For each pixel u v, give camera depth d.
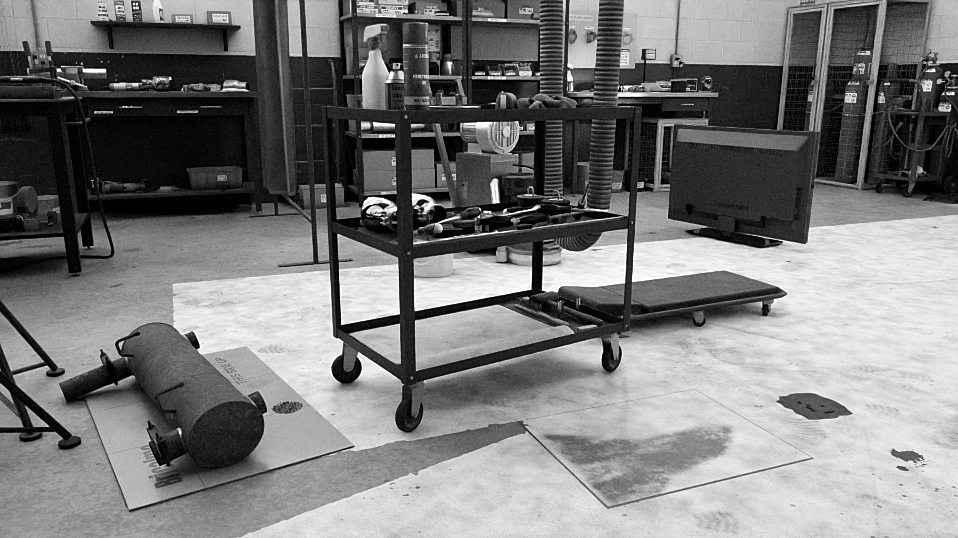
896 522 1.671
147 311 3.196
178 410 1.917
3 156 5.356
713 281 3.288
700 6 7.311
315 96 6.097
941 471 1.895
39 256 4.204
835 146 8.057
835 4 7.153
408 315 1.980
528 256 4.013
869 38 7.271
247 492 1.781
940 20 6.841
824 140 7.648
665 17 7.188
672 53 7.311
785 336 2.916
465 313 2.632
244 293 3.479
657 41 7.215
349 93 6.197
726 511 1.711
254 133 5.459
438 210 2.358
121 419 2.152
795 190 4.302
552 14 2.850
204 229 5.011
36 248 4.407
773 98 7.918
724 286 3.206
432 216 2.419
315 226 4.016
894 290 3.586
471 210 2.290
